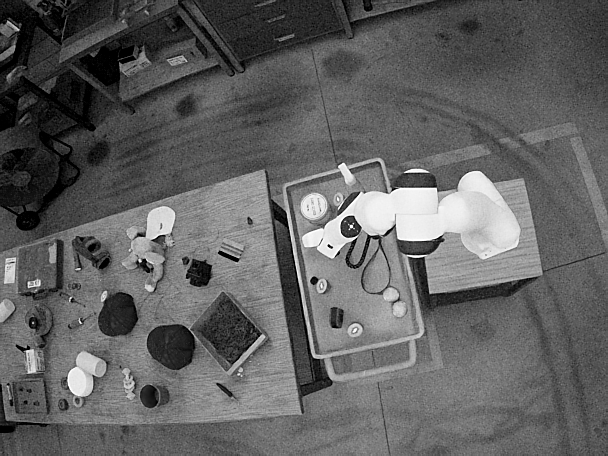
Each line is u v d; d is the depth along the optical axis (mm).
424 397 2226
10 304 2152
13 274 2237
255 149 2907
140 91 3123
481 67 2618
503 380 2128
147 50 3155
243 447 2415
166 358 1720
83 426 2743
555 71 2468
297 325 2316
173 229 1984
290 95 2944
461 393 2175
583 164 2283
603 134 2283
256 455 2382
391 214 1134
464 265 1598
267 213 1873
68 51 2536
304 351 2269
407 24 2847
